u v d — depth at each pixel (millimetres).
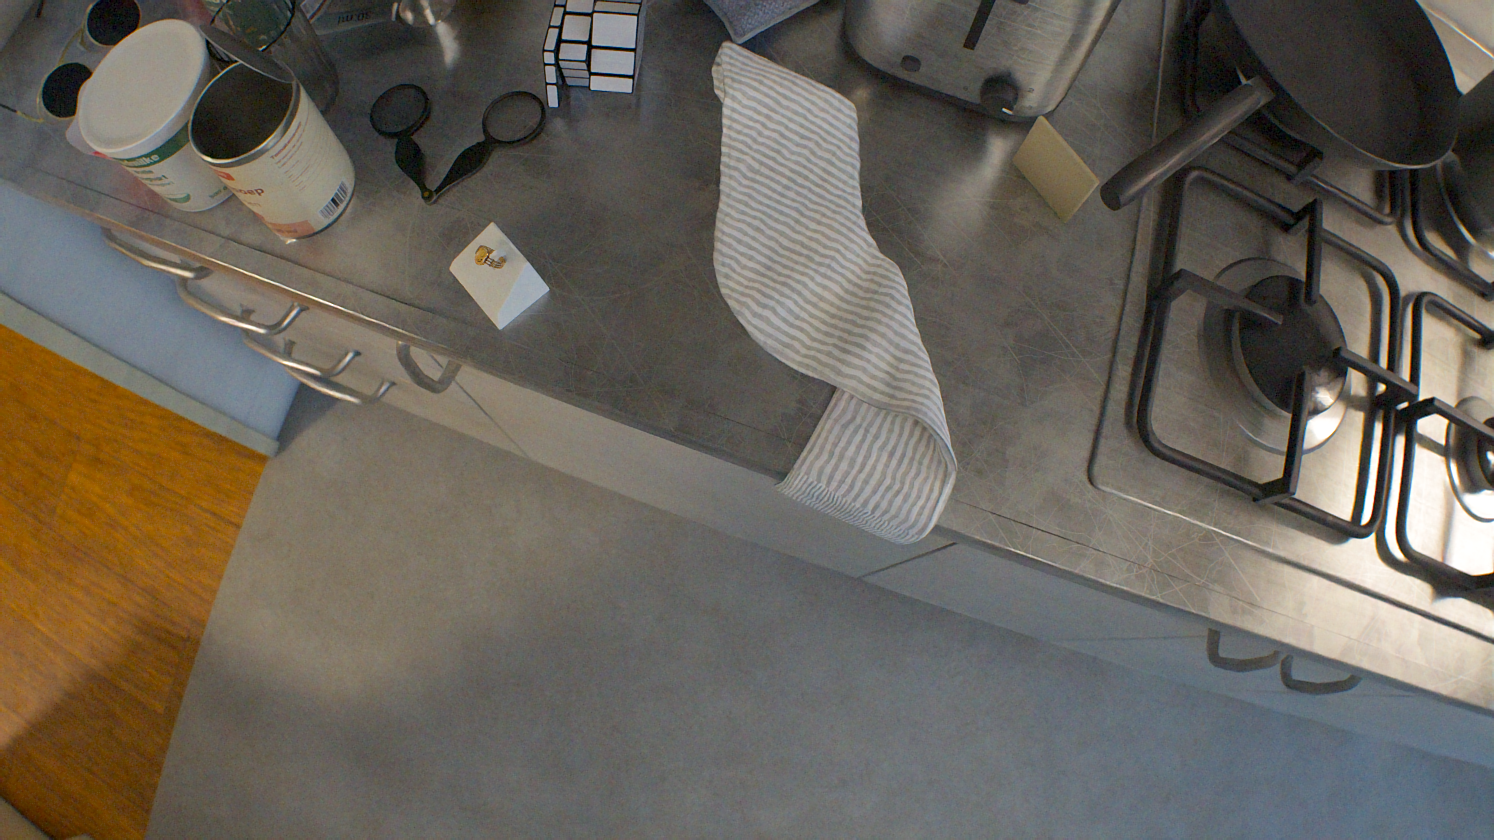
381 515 1400
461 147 562
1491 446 476
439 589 1371
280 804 1273
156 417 1440
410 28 564
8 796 1244
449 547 1388
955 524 497
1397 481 497
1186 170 536
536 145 561
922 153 560
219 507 1400
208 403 1196
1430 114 505
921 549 845
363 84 576
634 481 1108
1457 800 1226
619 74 531
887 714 1322
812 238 536
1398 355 504
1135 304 528
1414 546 485
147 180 496
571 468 1220
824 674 1339
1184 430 507
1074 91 575
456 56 581
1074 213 550
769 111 553
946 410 517
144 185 560
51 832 1232
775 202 545
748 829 1277
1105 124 569
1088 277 539
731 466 784
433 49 583
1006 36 478
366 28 589
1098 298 535
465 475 1417
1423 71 515
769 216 542
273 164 459
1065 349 527
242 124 500
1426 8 567
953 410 517
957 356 525
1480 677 463
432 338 525
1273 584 487
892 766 1300
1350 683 563
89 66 593
